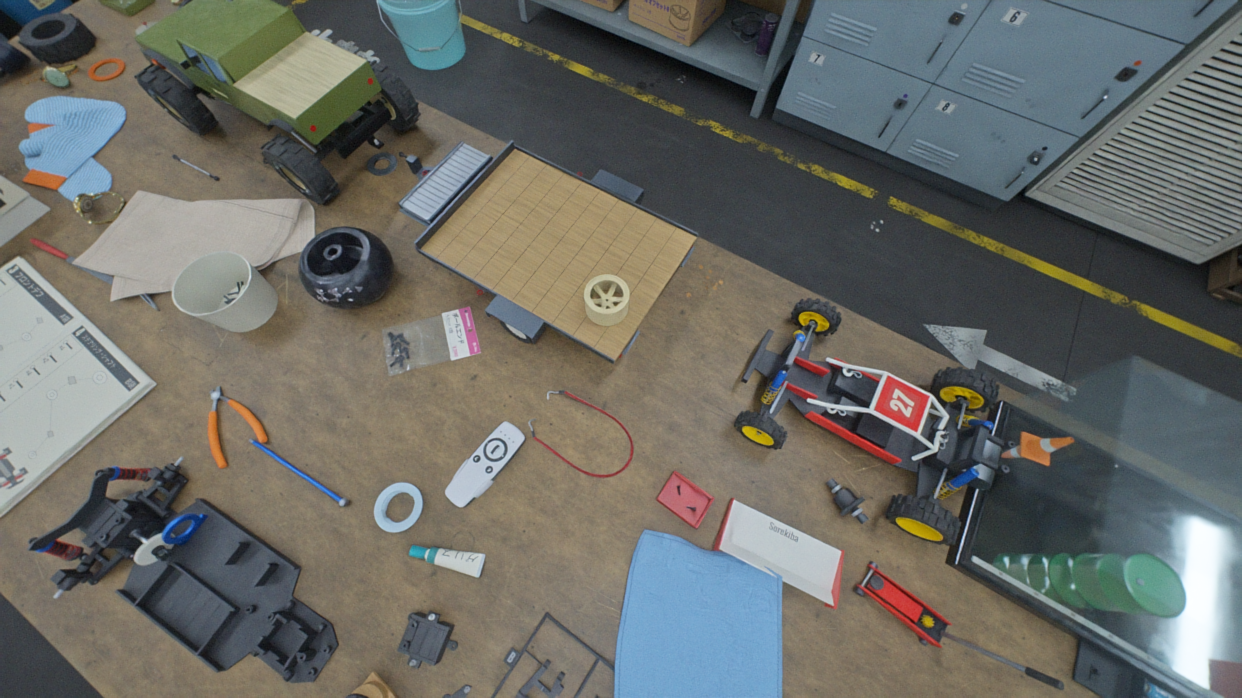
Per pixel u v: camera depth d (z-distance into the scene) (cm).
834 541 57.6
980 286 159.0
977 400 61.0
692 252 74.8
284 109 65.9
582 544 57.3
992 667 52.5
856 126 171.4
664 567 54.8
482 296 71.3
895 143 168.8
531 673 51.9
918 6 134.6
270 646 52.1
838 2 144.1
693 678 51.6
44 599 54.5
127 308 70.1
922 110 155.5
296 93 67.2
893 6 137.6
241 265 68.3
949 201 173.9
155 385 65.2
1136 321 154.0
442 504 59.1
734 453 61.9
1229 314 155.3
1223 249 151.3
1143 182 149.1
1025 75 134.1
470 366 66.7
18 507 58.6
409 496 59.4
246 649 52.4
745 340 68.6
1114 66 122.9
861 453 62.0
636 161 180.8
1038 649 53.2
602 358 67.3
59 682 112.3
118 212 76.8
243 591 54.7
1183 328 153.0
